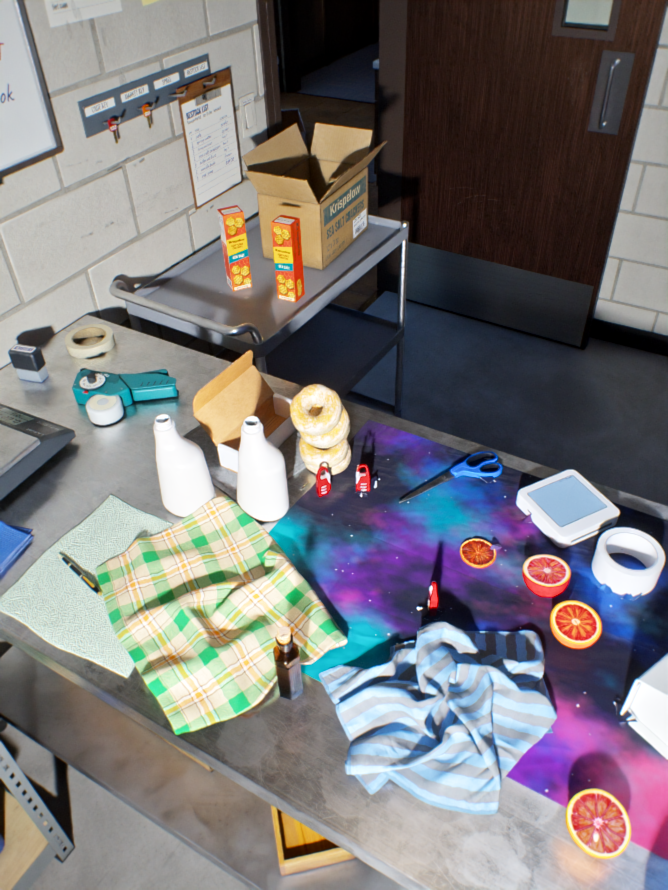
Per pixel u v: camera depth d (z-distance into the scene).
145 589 1.161
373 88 6.431
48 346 1.730
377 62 4.255
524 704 0.963
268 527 1.265
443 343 3.304
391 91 3.059
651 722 0.952
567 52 2.569
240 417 1.397
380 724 0.978
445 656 1.021
